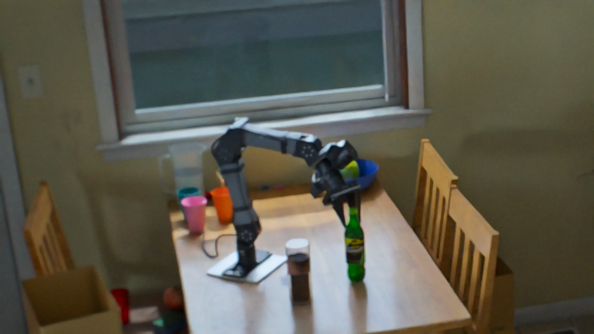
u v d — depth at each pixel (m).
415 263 3.451
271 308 3.193
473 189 4.350
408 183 4.263
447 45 4.113
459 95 4.196
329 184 3.266
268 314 3.159
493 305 4.284
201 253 3.557
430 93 4.160
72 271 3.288
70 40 3.729
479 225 3.325
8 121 3.751
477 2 4.088
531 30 4.187
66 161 3.866
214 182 4.043
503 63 4.201
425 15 4.049
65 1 3.682
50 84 3.761
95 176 3.913
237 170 3.303
